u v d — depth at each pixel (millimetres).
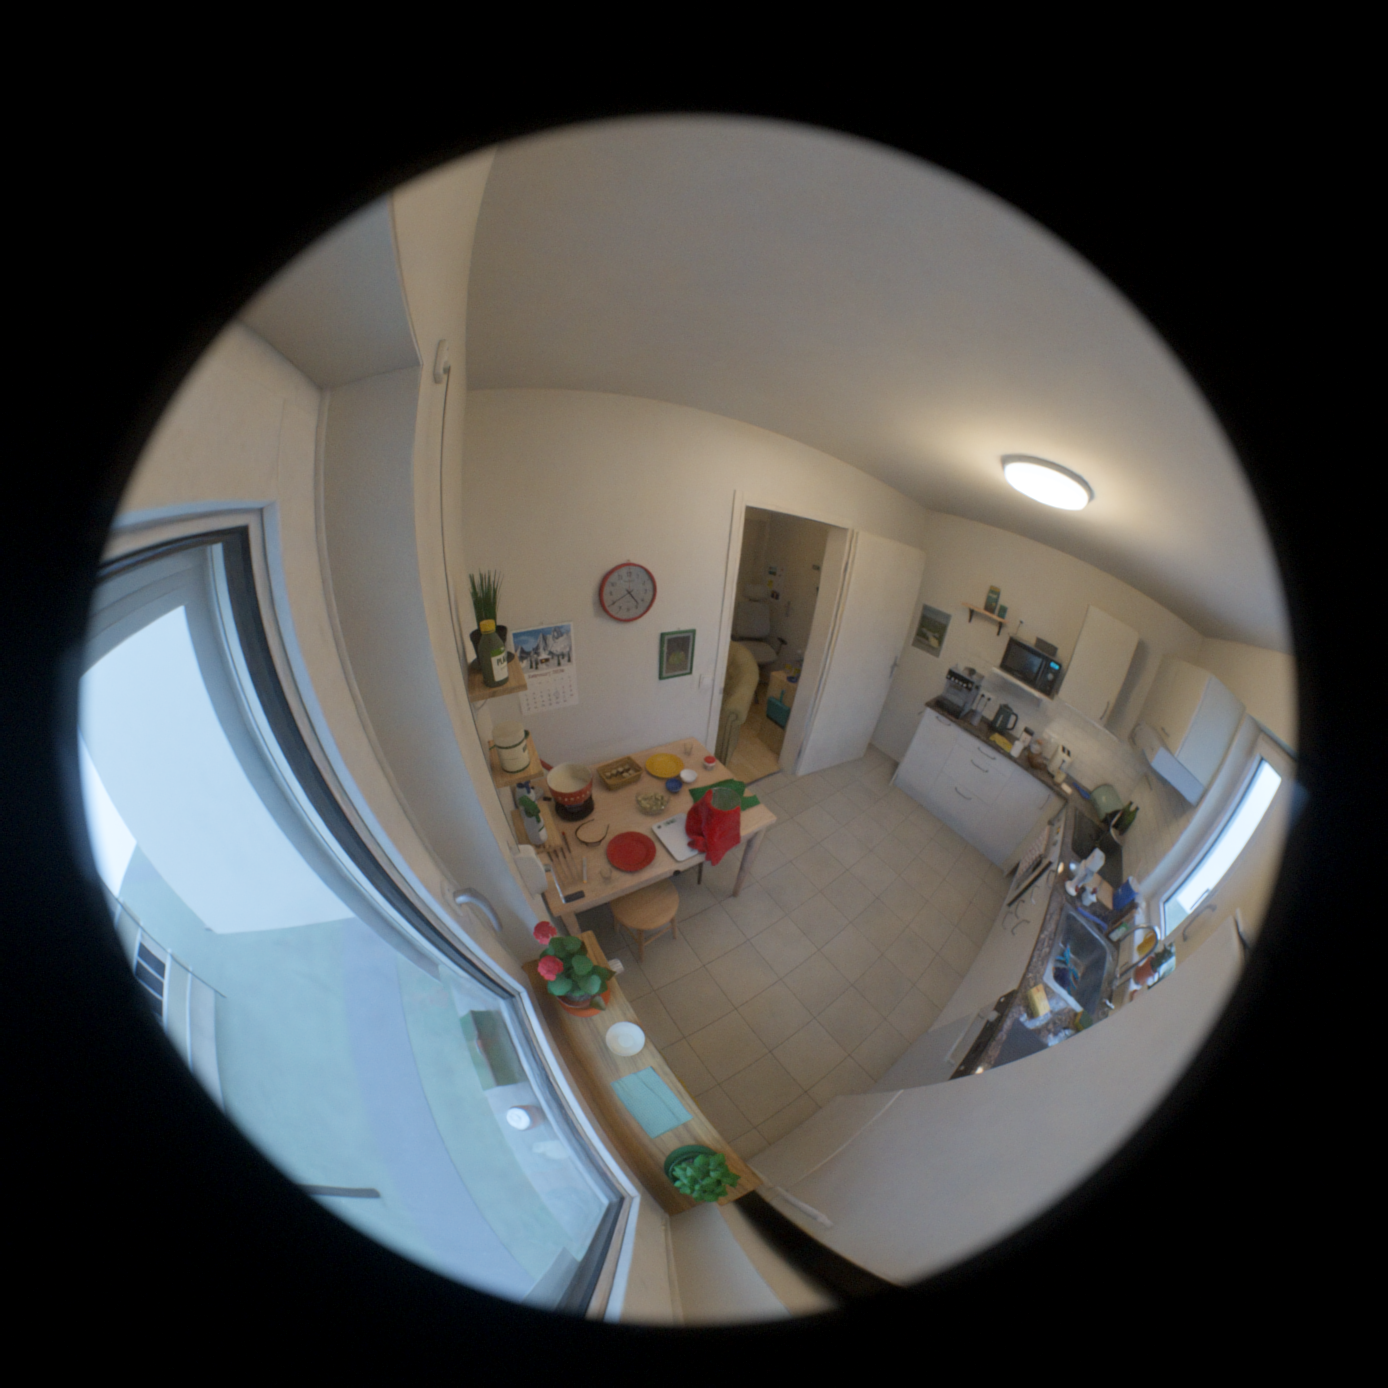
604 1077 519
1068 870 931
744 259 210
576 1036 604
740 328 459
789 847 2310
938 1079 539
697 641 1775
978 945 1483
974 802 2176
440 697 370
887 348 391
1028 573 1698
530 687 1413
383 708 329
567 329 443
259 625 120
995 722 2112
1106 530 602
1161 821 602
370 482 203
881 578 2160
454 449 574
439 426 329
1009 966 842
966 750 2200
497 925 476
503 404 771
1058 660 1528
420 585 299
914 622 2771
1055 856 1152
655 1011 1328
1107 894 731
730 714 2683
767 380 748
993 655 2169
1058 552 1406
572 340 503
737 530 1536
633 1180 249
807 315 357
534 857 709
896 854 2236
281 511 103
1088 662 1274
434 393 243
